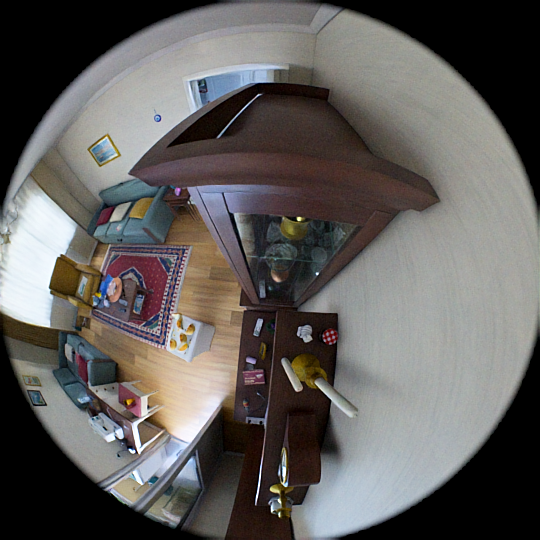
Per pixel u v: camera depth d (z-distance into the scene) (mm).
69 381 763
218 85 1664
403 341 188
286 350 446
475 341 63
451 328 104
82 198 1673
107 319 1834
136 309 1788
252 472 531
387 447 110
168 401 1491
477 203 64
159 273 2144
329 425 337
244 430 1410
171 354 1749
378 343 255
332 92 422
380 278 283
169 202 2012
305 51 449
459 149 61
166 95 792
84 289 1553
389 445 109
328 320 477
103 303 1450
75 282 1567
